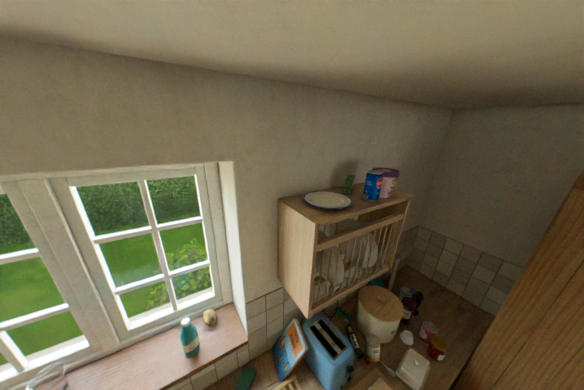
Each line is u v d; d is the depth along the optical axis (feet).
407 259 5.778
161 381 2.577
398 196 2.797
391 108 3.223
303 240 2.192
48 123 1.359
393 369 3.334
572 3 0.718
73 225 2.234
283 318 3.514
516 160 3.688
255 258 2.735
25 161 1.360
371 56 1.312
